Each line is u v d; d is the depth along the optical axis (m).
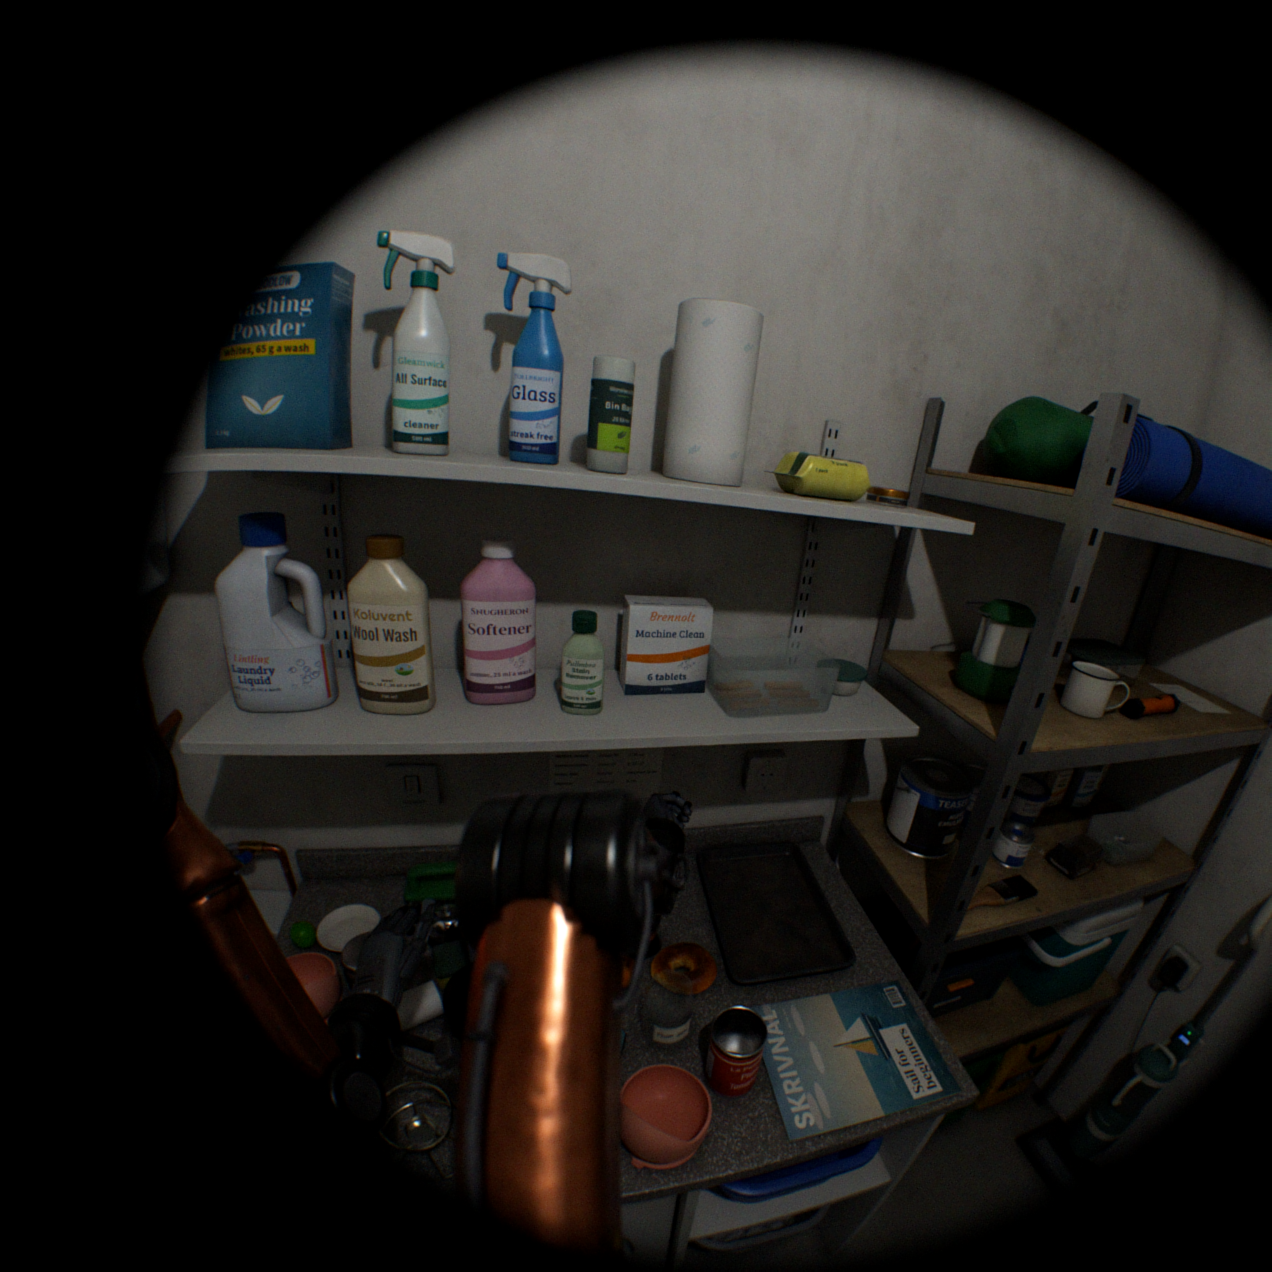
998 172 0.819
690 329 0.656
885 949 0.982
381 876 0.950
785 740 0.825
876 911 1.463
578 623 0.730
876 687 1.143
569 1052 0.224
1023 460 0.857
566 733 0.726
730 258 0.765
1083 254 0.923
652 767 1.060
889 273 0.841
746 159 0.713
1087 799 1.323
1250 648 1.092
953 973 1.147
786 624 1.033
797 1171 0.894
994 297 0.908
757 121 0.694
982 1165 1.322
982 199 0.832
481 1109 0.203
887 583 1.068
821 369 0.871
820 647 1.077
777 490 0.814
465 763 0.939
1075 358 1.005
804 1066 0.748
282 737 0.606
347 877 0.929
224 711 0.628
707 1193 0.841
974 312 0.909
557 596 0.881
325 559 0.737
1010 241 0.875
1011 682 0.902
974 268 0.877
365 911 0.856
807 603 1.015
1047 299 0.939
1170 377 1.095
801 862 1.154
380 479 0.734
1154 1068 1.071
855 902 1.088
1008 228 0.865
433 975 0.789
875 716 0.918
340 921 0.832
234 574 0.579
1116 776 1.414
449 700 0.761
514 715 0.750
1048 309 0.947
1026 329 0.950
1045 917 0.985
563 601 0.887
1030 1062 1.417
